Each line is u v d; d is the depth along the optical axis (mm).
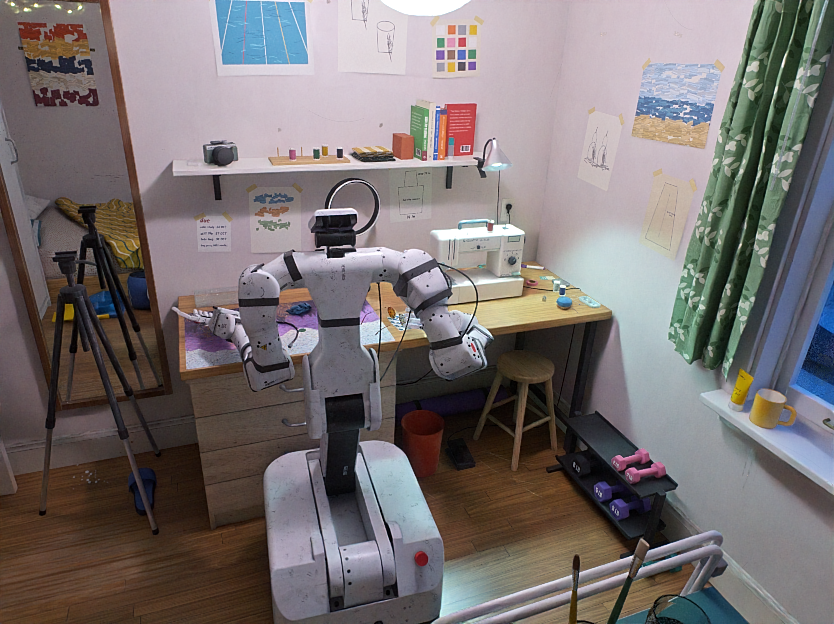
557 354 2917
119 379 2300
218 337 2100
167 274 2381
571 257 2712
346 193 2506
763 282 1772
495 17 2420
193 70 2115
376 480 1994
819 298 1740
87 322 1987
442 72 2432
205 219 2344
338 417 1742
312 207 2479
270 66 2196
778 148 1587
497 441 2829
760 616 1930
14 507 2322
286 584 1652
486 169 2358
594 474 2501
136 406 2408
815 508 1719
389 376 2229
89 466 2556
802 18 1489
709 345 1913
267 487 1945
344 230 1644
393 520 1832
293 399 2121
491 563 2164
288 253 1603
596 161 2462
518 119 2646
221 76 2155
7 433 2418
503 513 2397
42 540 2179
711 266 1840
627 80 2239
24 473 2498
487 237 2408
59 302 1977
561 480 2592
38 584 2007
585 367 2574
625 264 2372
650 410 2334
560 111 2660
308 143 2364
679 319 2044
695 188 1994
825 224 1681
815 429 1776
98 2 1916
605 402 2600
